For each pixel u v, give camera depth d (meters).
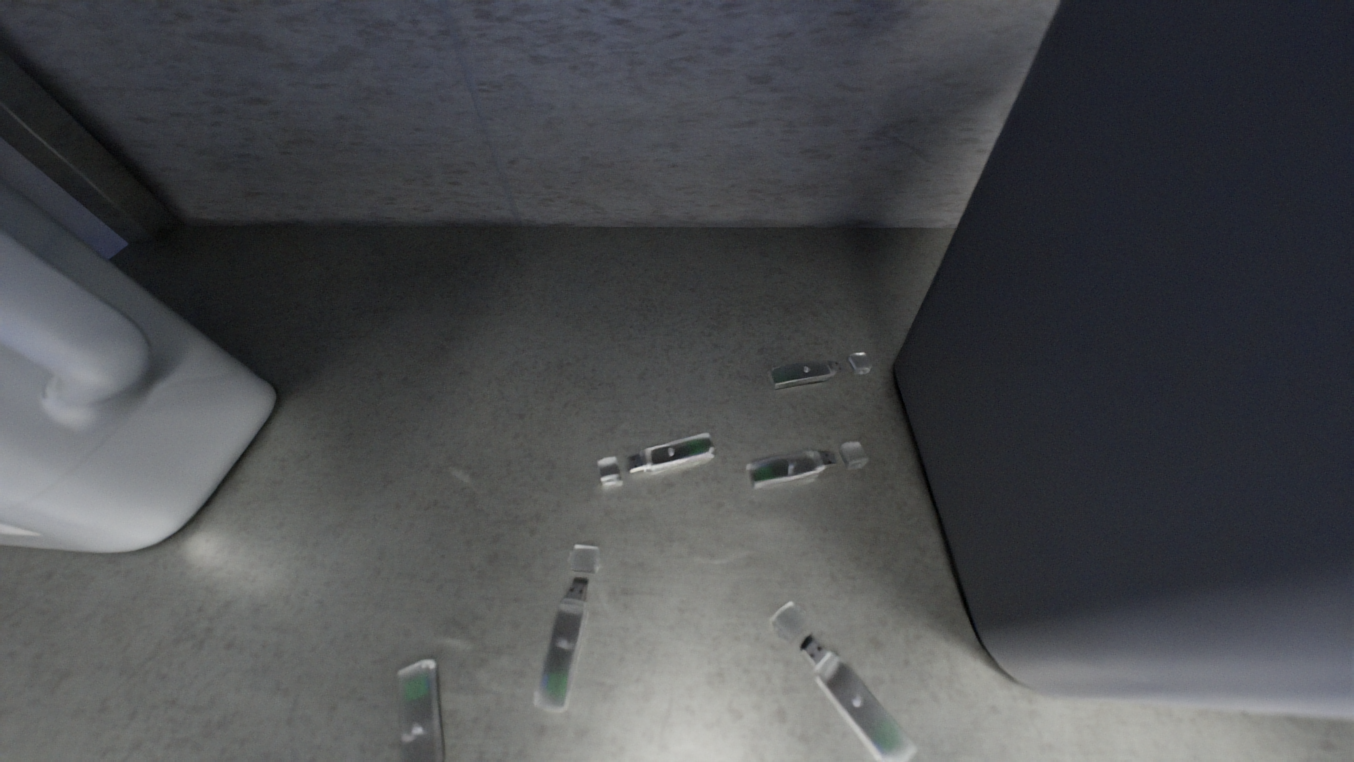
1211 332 0.120
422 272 0.430
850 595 0.246
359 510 0.285
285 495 0.293
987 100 0.371
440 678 0.229
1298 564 0.102
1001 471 0.208
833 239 0.440
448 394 0.340
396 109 0.401
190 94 0.400
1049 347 0.178
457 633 0.241
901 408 0.319
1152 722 0.209
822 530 0.268
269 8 0.346
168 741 0.217
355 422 0.327
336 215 0.495
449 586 0.256
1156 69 0.134
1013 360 0.199
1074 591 0.166
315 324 0.391
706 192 0.450
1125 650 0.150
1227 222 0.116
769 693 0.221
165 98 0.404
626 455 0.303
